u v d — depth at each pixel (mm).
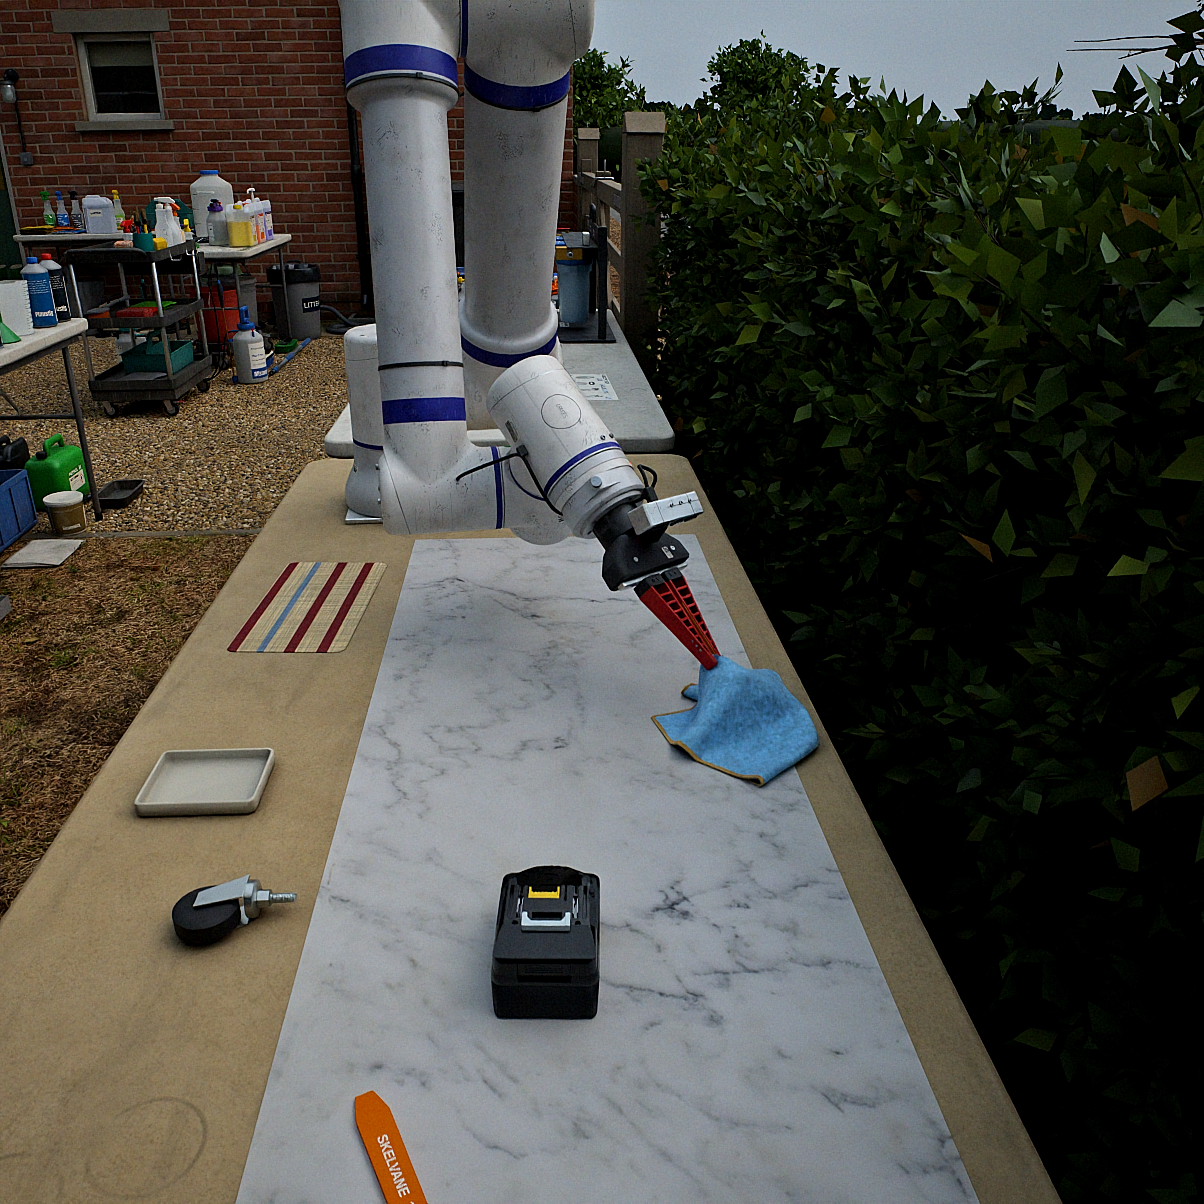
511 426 1092
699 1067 661
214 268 6834
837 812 919
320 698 1102
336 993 717
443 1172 590
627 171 3558
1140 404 902
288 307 7064
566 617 1293
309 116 7374
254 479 4230
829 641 1456
